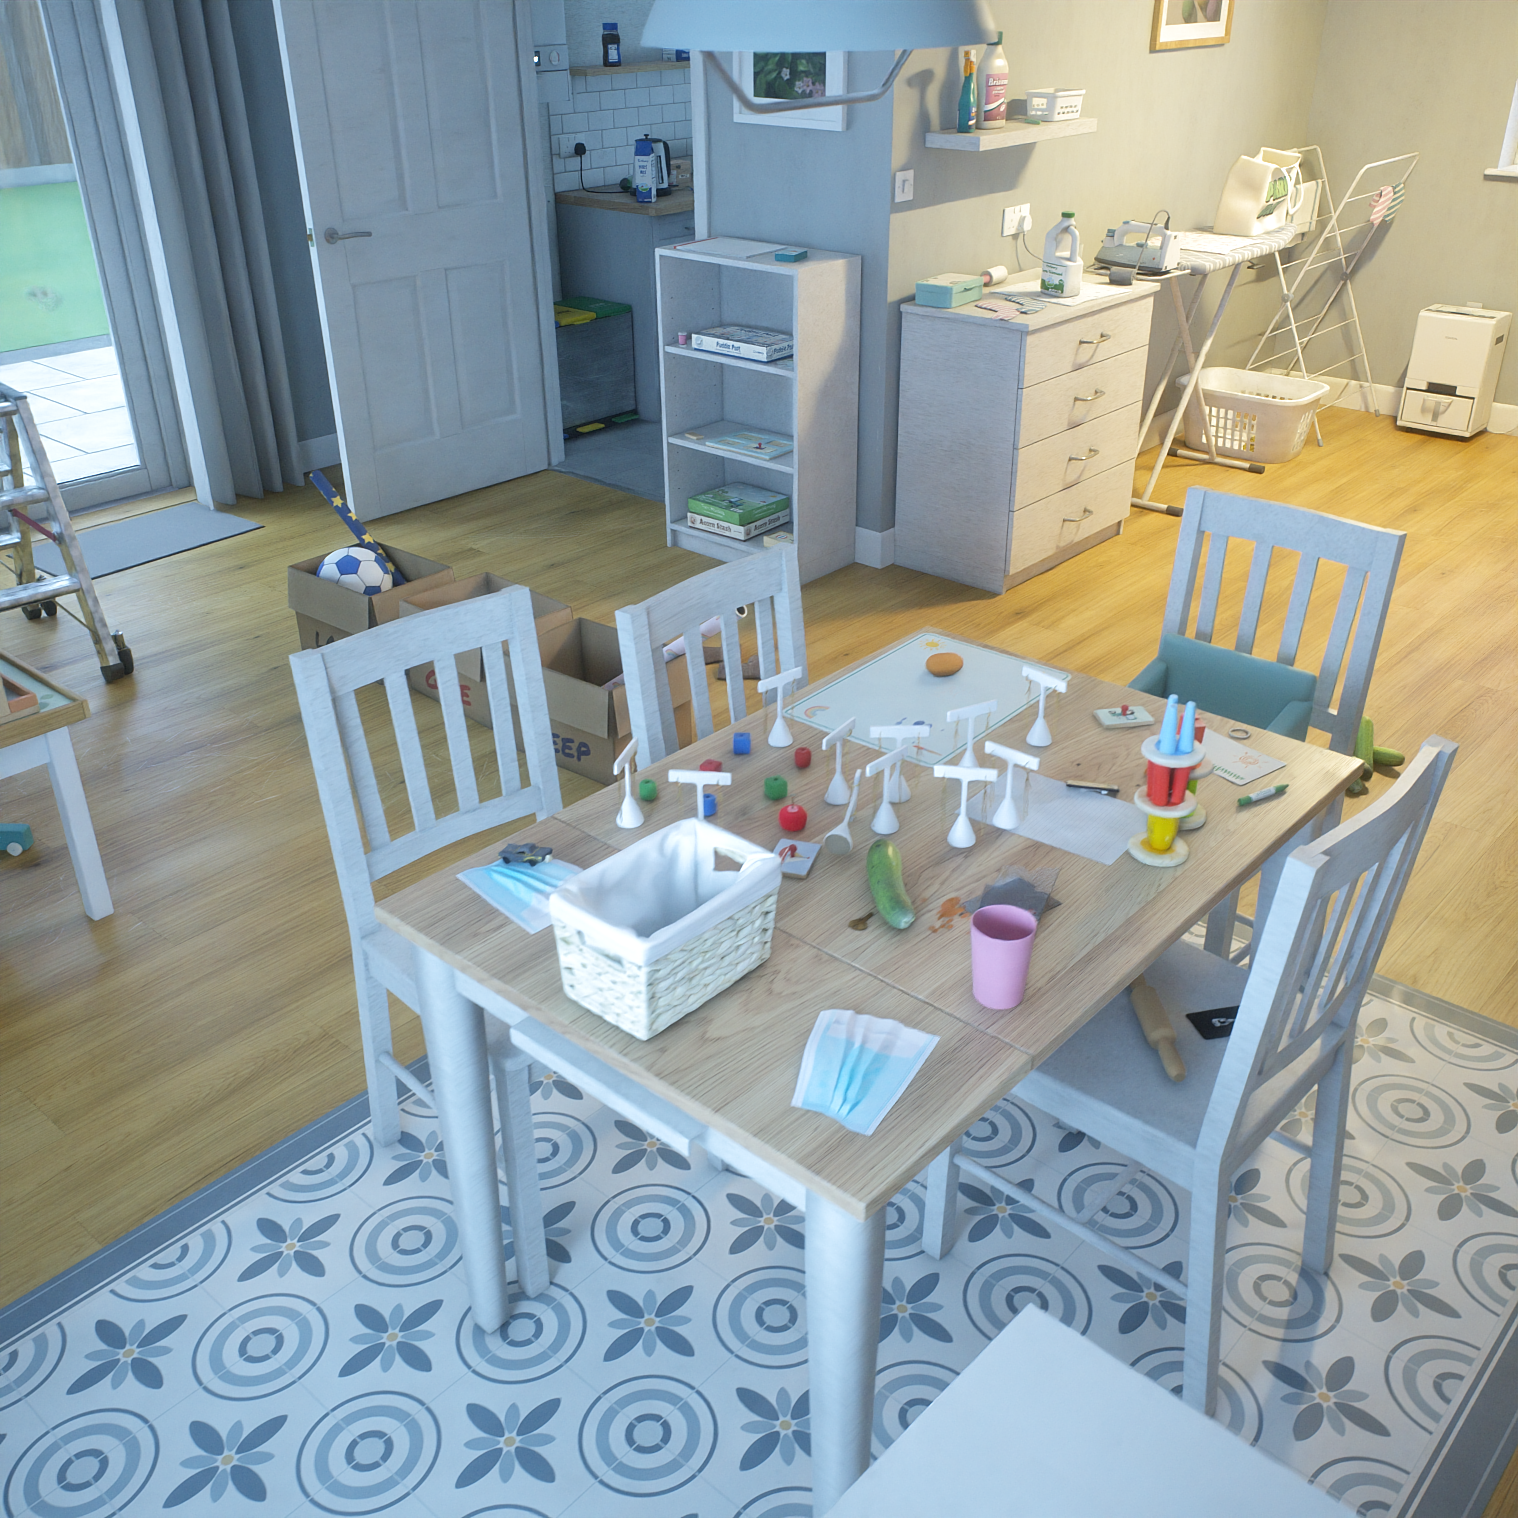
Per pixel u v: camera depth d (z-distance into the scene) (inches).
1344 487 226.86
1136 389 198.41
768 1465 80.81
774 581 102.00
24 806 144.74
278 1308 90.54
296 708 163.16
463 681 158.73
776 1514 78.30
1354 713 107.69
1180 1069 79.86
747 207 192.94
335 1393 85.16
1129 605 186.82
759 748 90.36
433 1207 97.63
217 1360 87.28
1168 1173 78.35
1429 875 131.69
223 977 120.06
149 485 228.39
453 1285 91.90
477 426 225.73
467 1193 83.19
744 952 68.89
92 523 217.02
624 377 258.98
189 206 208.06
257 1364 86.99
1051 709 94.67
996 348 177.99
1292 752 89.28
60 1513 78.98
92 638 168.69
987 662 100.86
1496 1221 95.92
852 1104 61.92
